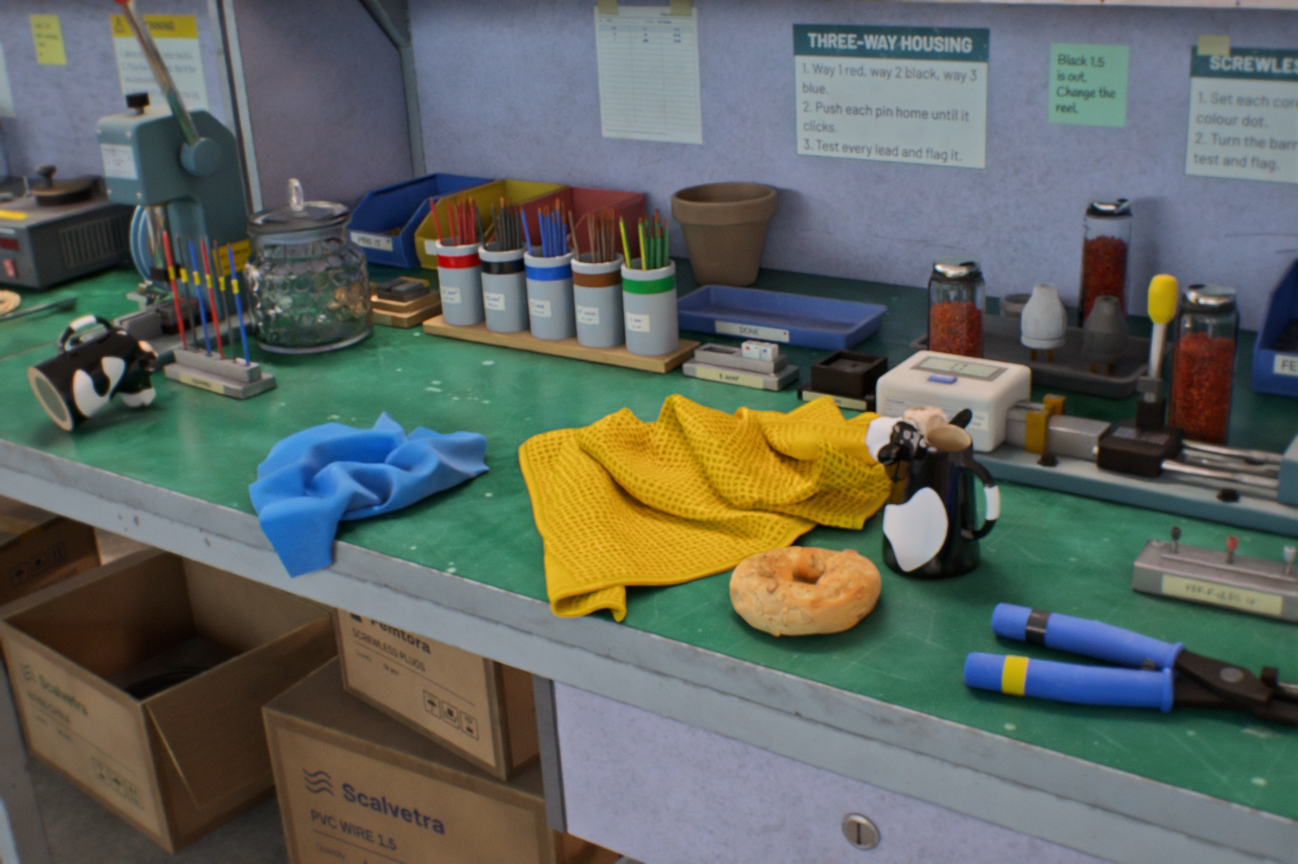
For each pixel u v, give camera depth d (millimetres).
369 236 1782
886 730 837
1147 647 833
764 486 1051
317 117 1796
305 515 1077
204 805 1918
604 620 940
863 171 1570
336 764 1740
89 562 2630
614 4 1678
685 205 1566
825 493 1070
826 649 889
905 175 1543
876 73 1522
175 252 1562
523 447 1195
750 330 1434
